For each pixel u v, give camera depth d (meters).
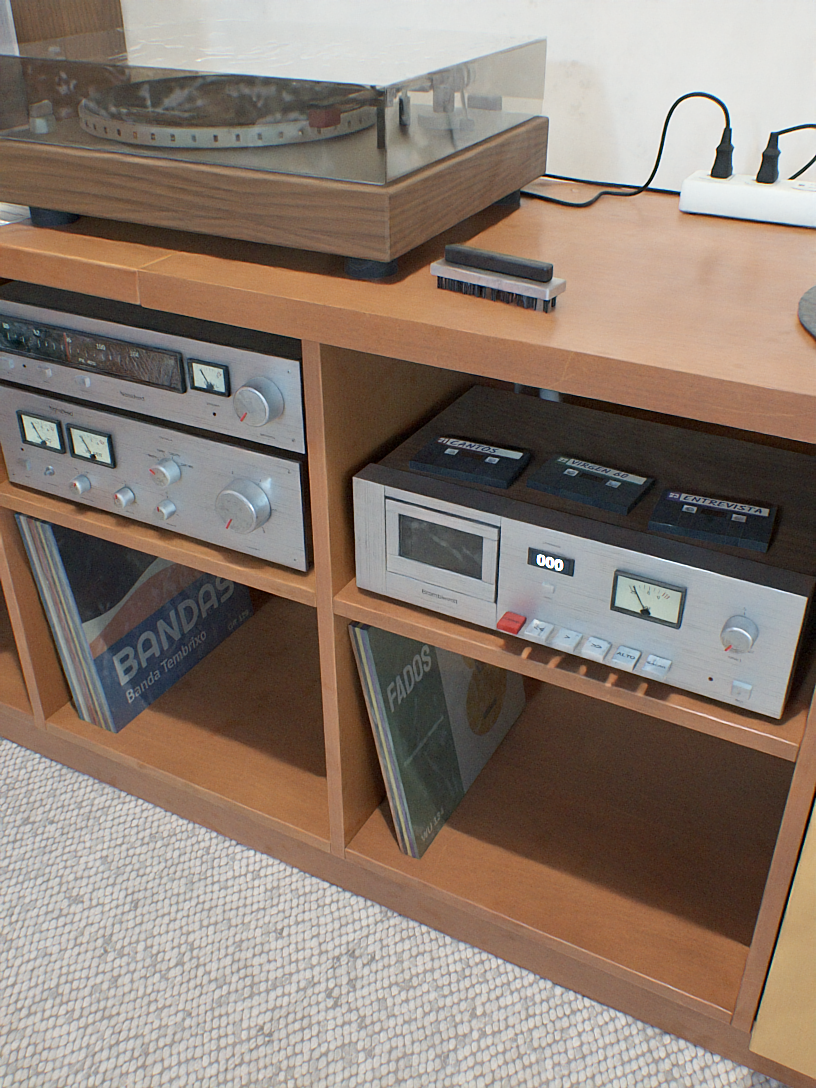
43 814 1.462
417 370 1.130
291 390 1.014
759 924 1.017
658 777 1.378
